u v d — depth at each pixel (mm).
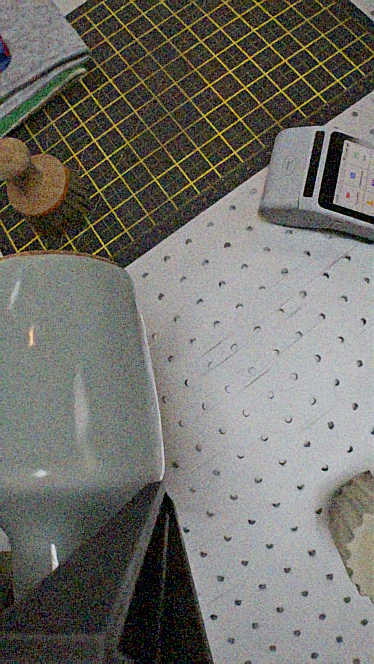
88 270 178
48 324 161
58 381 153
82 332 164
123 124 507
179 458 424
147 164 491
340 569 375
